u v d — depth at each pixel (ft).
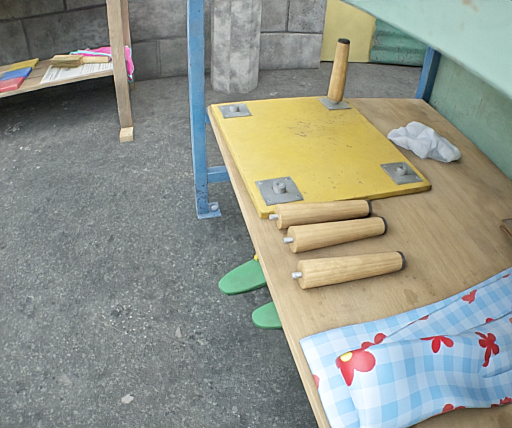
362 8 0.365
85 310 2.404
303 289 1.420
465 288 1.437
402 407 0.919
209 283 2.667
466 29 0.231
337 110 2.471
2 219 2.997
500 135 2.226
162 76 5.360
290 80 5.483
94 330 2.296
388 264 1.435
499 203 1.899
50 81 3.649
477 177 2.078
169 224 3.083
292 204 1.624
